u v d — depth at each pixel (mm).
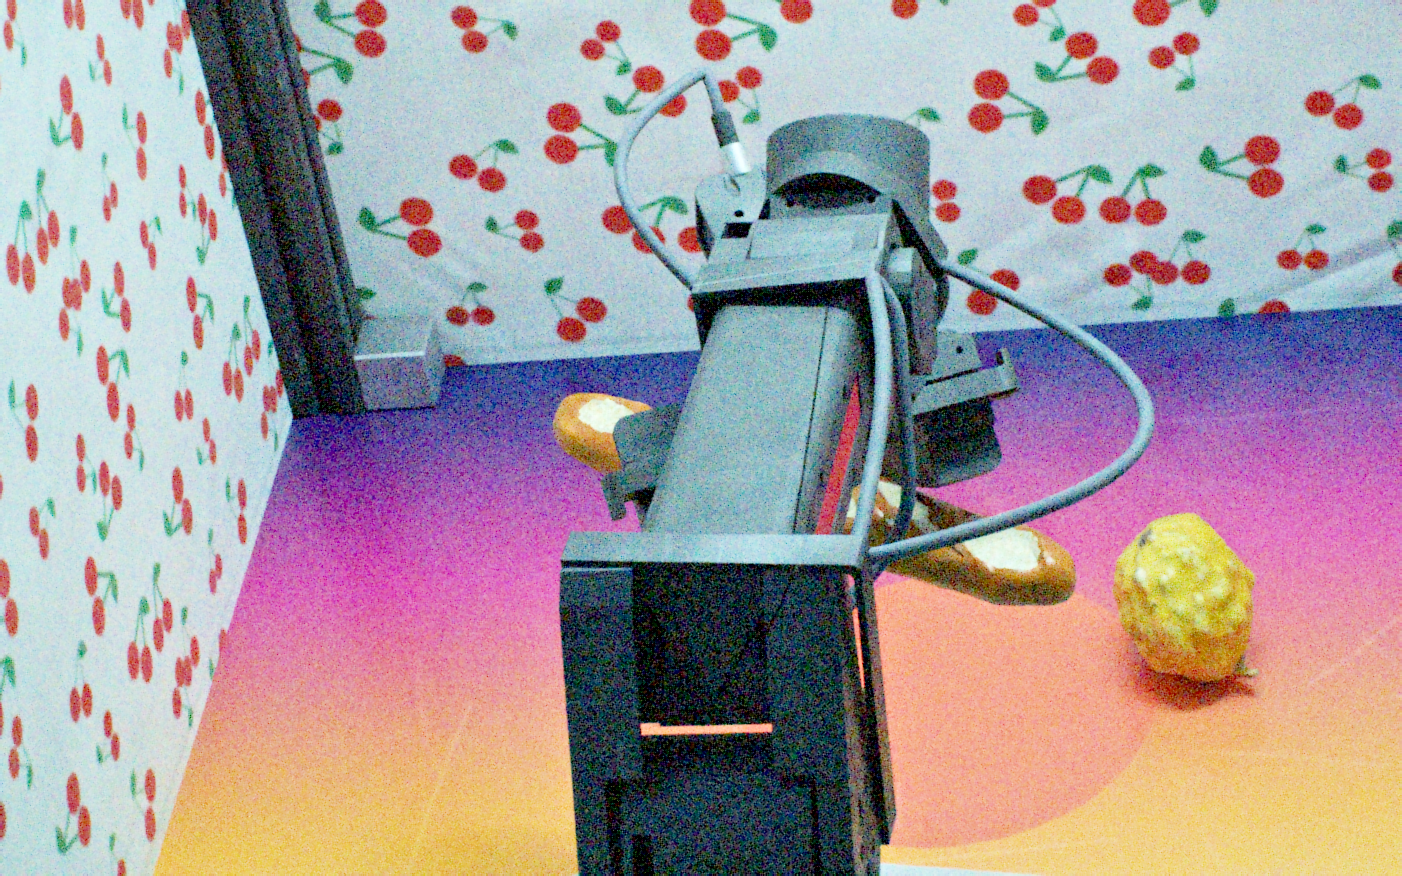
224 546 1927
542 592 1909
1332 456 1898
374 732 1841
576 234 2021
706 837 1149
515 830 1769
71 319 1716
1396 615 1795
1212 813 1706
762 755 1158
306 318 2034
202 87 1936
